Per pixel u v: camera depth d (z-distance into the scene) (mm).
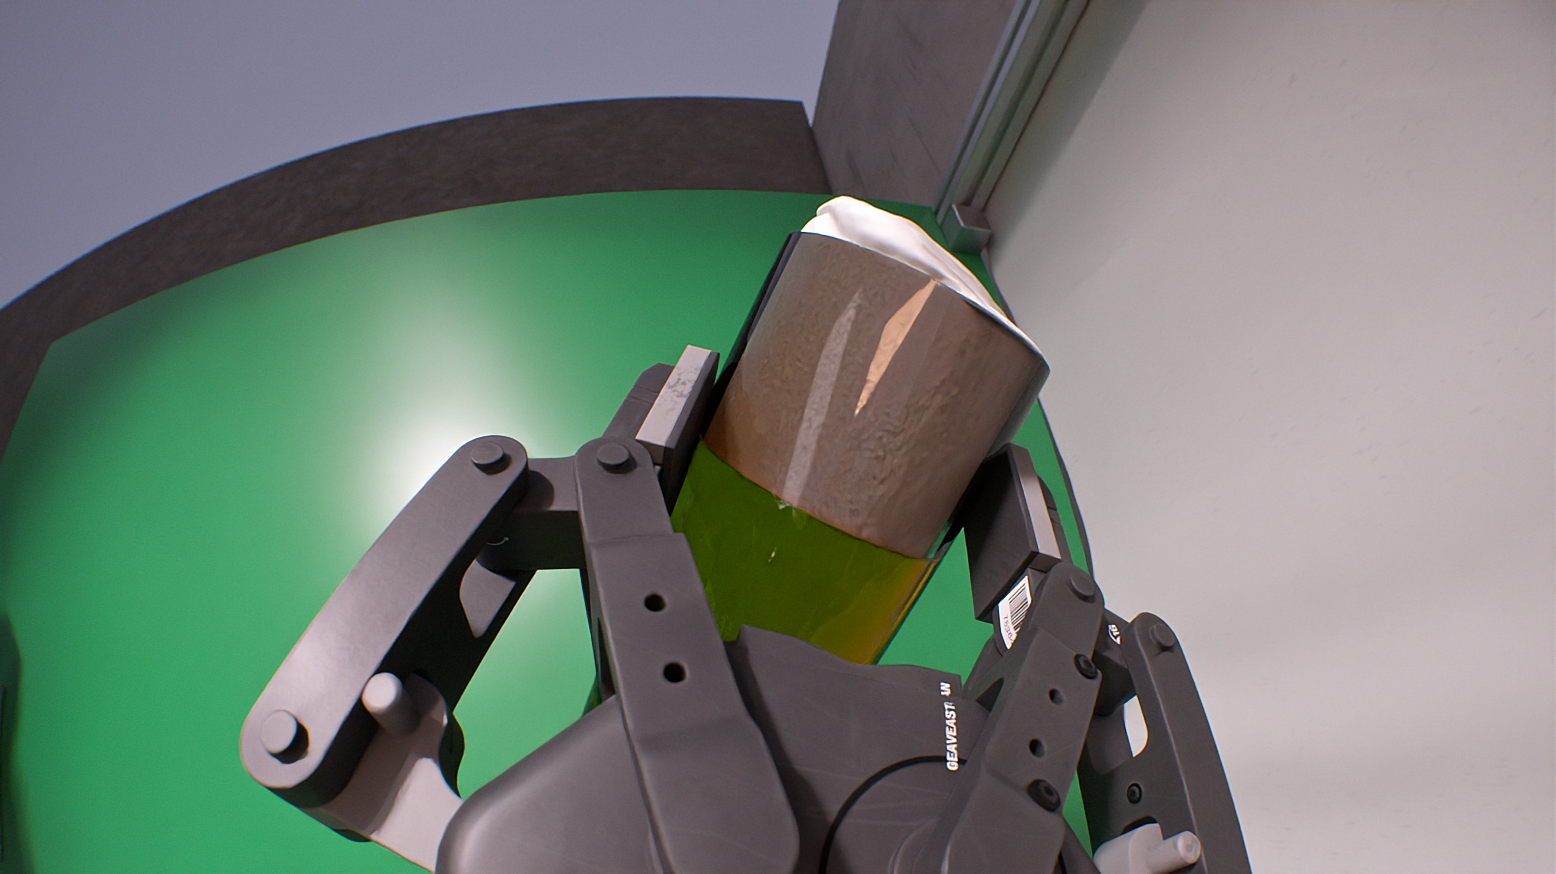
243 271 398
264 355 372
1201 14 194
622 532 74
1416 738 154
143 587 288
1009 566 103
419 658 61
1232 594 280
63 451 295
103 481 301
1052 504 114
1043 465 445
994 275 515
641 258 456
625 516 76
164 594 292
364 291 408
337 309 398
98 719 243
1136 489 368
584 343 417
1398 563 171
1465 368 123
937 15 861
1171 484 332
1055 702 69
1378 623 184
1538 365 86
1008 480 111
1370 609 188
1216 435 288
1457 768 130
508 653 335
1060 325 427
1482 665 124
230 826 255
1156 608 347
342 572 330
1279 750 239
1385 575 179
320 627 53
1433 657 151
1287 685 240
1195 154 246
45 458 286
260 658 298
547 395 398
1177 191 270
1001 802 54
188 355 358
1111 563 397
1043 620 83
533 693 330
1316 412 213
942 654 378
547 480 83
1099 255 364
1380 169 134
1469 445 127
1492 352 108
